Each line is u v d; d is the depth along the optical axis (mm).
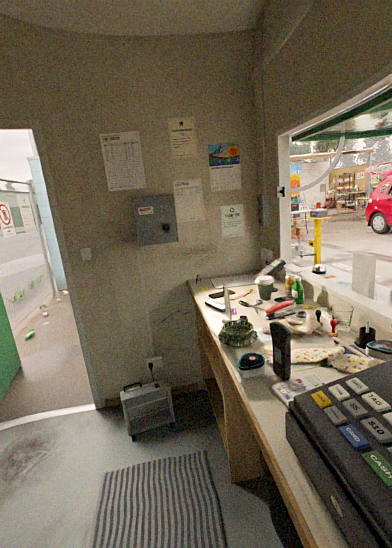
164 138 1776
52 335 3503
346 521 474
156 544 1324
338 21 1079
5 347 2579
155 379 2165
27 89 1616
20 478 1713
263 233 1962
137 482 1550
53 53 1599
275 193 1642
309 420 565
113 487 1544
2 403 2342
